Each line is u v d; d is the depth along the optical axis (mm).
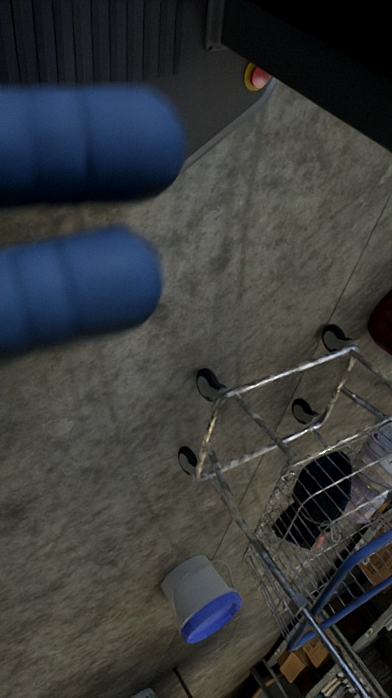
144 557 2454
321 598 1405
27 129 66
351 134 1435
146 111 69
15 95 67
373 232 1780
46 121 67
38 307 68
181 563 2736
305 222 1564
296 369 1778
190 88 789
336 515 1587
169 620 3227
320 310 1913
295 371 1777
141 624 3007
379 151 1539
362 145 1485
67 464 1693
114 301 71
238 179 1325
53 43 655
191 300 1515
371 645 4860
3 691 2569
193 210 1311
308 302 1839
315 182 1479
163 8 696
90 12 655
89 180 70
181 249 1372
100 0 652
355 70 585
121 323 73
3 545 1789
